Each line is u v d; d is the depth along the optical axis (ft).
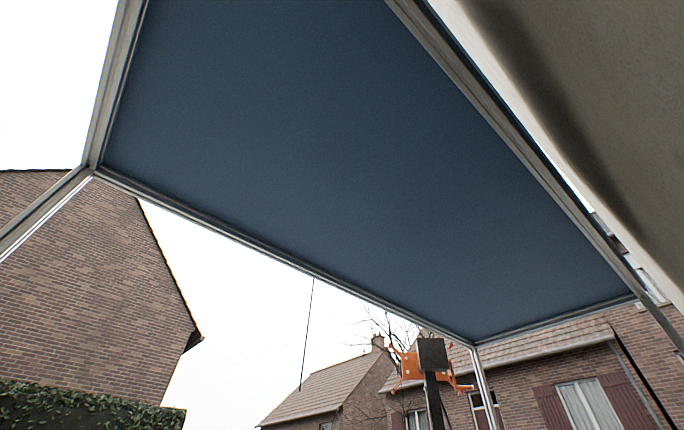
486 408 4.241
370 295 3.751
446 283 3.582
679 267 2.502
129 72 1.833
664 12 0.672
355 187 2.493
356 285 3.654
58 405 13.638
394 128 2.088
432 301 3.917
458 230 2.870
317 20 1.621
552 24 1.329
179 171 2.403
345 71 1.813
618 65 1.038
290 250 3.154
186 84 1.889
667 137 1.077
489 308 4.031
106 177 2.330
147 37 1.697
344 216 2.755
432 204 2.622
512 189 2.478
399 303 3.974
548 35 1.476
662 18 0.690
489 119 1.916
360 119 2.042
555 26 1.313
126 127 2.120
